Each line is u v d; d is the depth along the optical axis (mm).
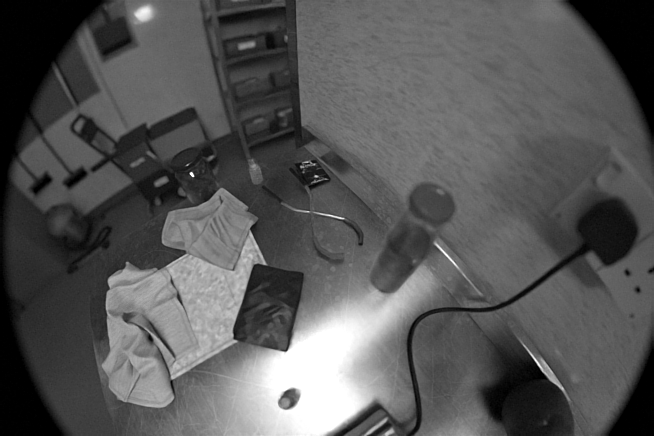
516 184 185
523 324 244
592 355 143
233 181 447
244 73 1598
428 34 167
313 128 492
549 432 117
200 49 1192
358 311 312
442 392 247
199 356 256
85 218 1388
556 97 106
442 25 148
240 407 228
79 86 707
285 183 446
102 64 741
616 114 66
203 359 254
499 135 176
